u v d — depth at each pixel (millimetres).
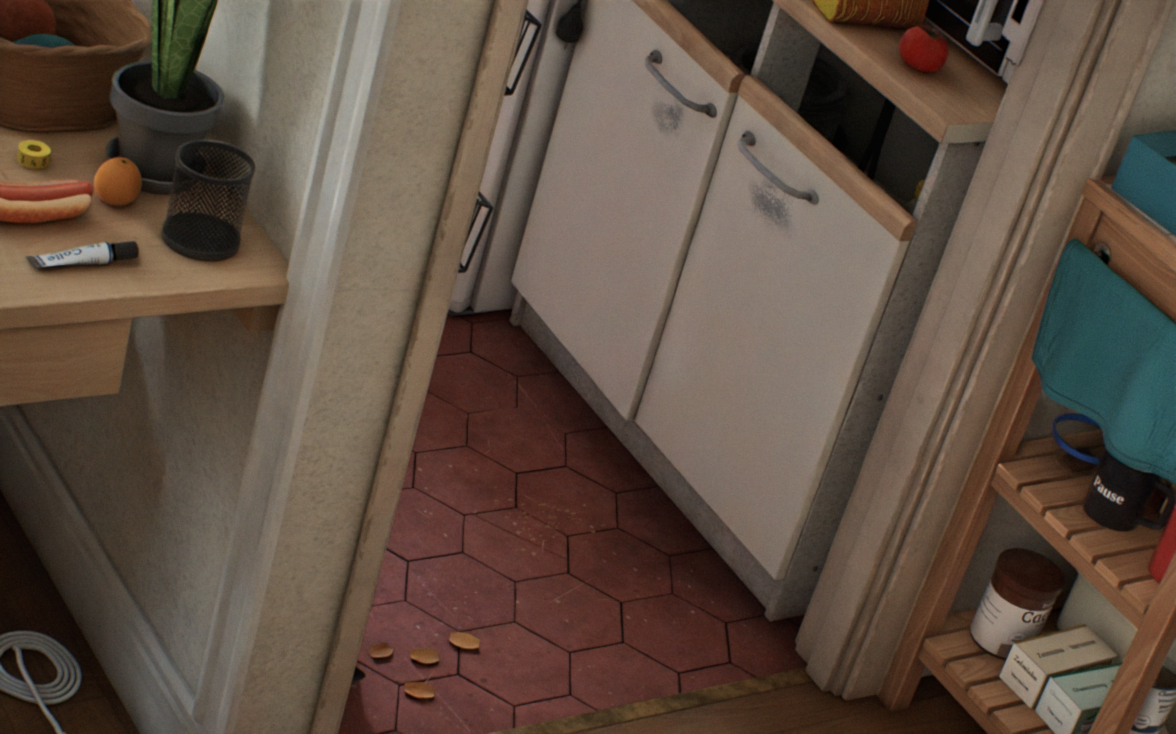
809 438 3356
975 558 3380
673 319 3596
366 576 2724
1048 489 3147
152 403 2885
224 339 2700
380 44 2317
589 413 3849
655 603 3474
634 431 3768
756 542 3481
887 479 3237
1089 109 2903
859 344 3246
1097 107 2909
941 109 3089
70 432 3114
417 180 2441
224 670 2766
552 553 3512
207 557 2798
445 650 3266
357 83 2367
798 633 3467
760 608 3529
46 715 2950
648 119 3585
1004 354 3105
